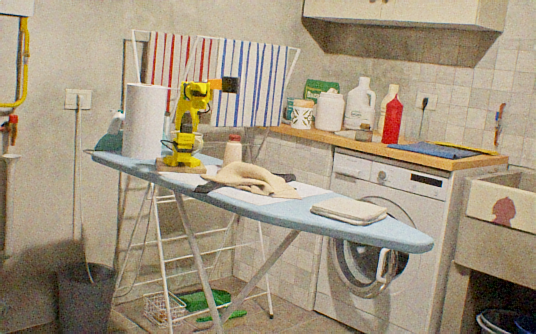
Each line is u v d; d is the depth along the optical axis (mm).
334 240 2891
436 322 2685
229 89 1548
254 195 1613
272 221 1452
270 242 3253
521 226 2340
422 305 2657
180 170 1790
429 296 2632
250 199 1563
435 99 3191
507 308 2964
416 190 2644
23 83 2327
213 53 2948
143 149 1930
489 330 2497
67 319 2506
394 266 2555
